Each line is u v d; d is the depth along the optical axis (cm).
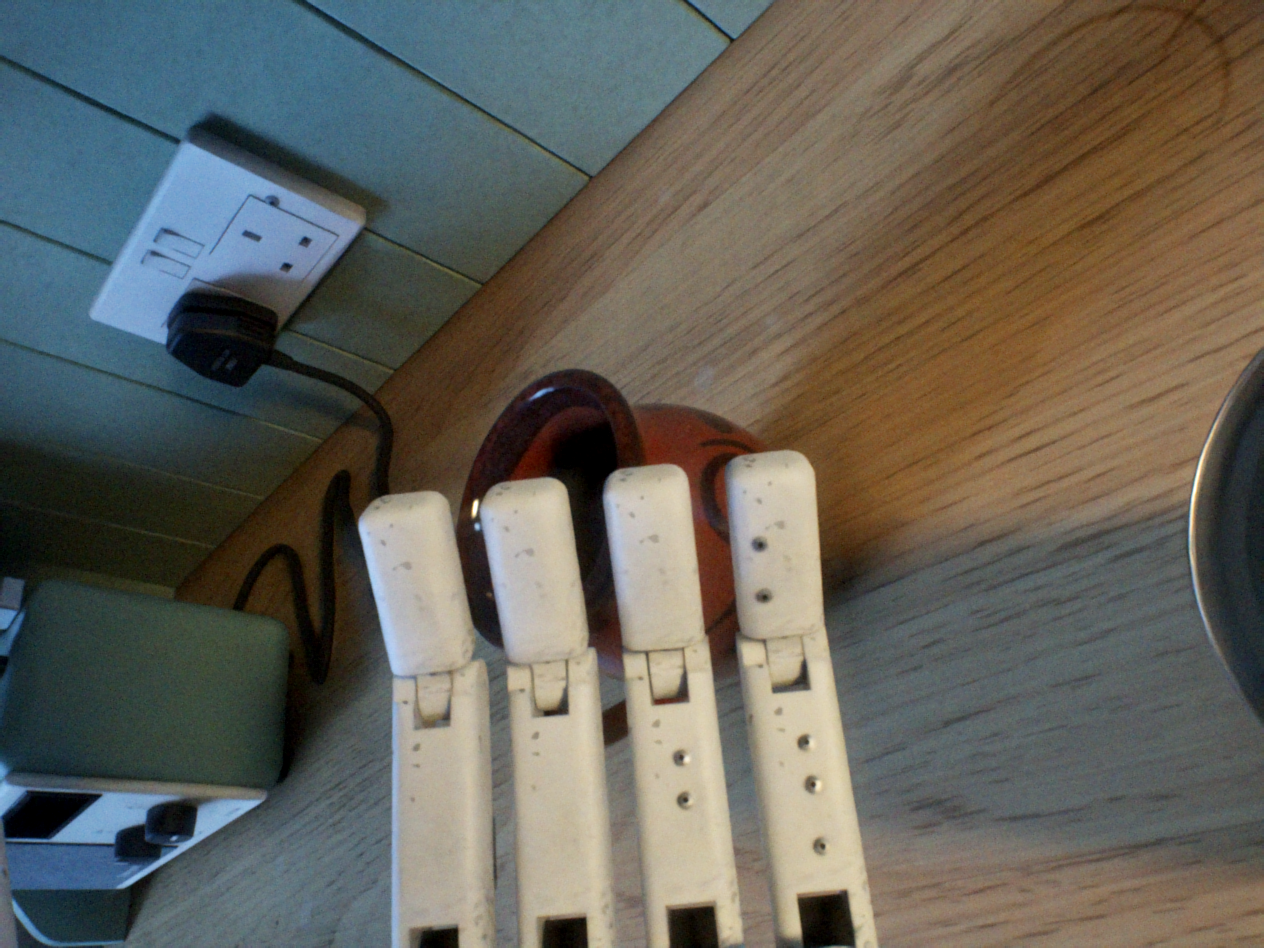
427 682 15.7
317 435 61.3
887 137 31.1
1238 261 21.6
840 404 29.5
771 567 14.7
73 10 34.9
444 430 49.6
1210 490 11.6
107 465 61.8
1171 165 23.4
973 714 23.5
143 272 45.7
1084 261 24.5
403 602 14.9
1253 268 21.3
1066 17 27.0
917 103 30.5
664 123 41.6
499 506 14.5
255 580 60.5
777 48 36.9
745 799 28.2
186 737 47.9
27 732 43.2
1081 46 26.3
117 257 45.3
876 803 24.9
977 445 25.5
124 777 45.8
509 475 27.6
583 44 38.5
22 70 36.9
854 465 28.5
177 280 46.4
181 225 43.4
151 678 48.1
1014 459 24.5
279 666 53.4
